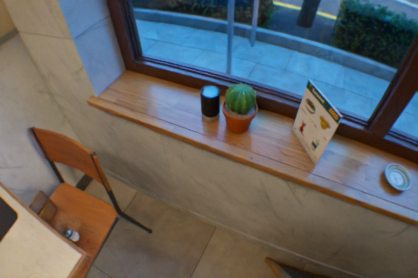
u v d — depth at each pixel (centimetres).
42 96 106.5
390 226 69.9
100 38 82.4
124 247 134.3
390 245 78.2
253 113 71.6
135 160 121.9
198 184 108.8
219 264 128.5
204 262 129.3
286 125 80.2
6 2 70.9
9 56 83.2
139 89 93.2
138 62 95.7
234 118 70.7
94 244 92.4
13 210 69.5
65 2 62.9
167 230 141.3
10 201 71.8
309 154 72.0
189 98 89.0
